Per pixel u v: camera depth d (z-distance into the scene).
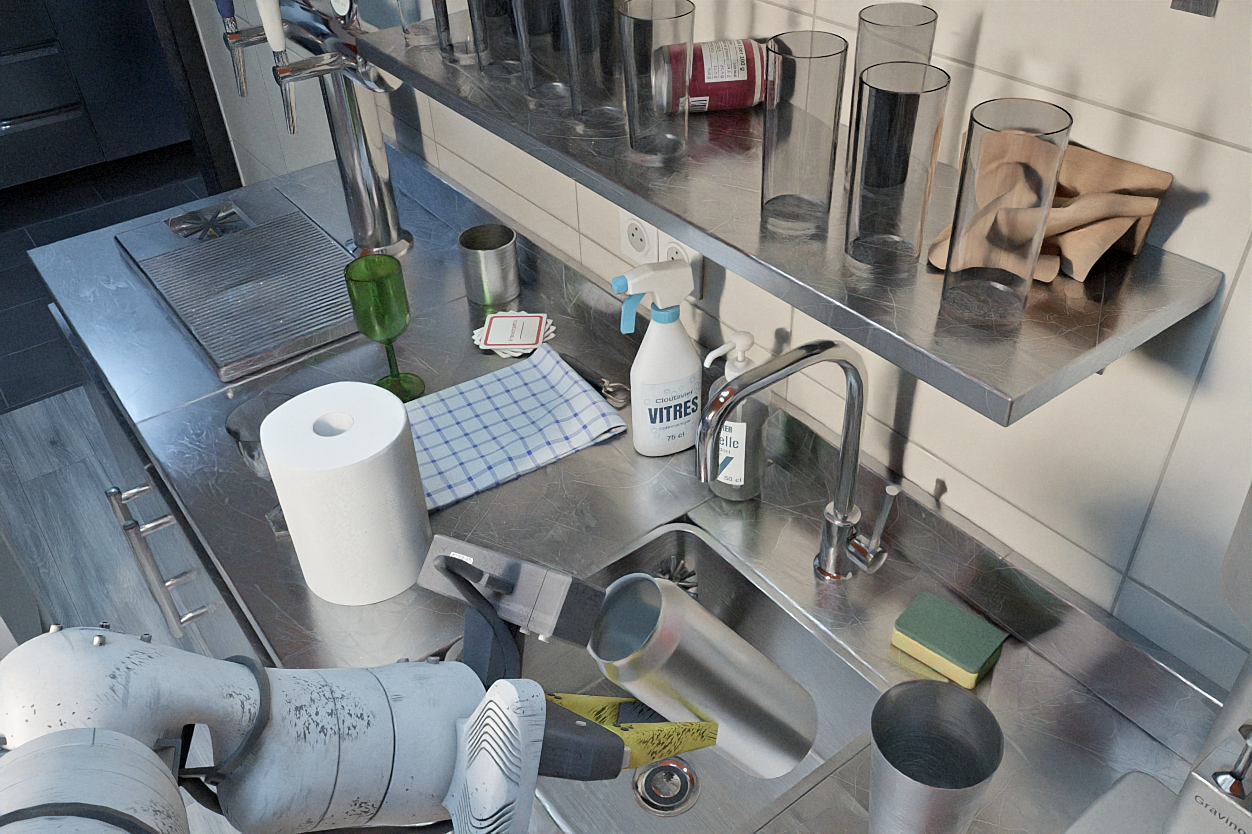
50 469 2.802
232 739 0.429
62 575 2.486
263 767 0.428
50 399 3.058
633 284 1.192
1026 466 1.015
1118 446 0.919
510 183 1.664
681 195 0.916
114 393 1.511
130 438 1.603
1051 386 0.691
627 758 0.535
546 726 0.525
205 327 1.591
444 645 1.116
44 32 3.696
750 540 1.221
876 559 1.108
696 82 1.019
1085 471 0.959
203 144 2.928
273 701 0.432
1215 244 0.778
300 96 2.323
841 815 0.942
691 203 0.903
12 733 0.377
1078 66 0.809
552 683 1.247
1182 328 0.826
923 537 1.148
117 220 3.966
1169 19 0.741
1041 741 0.994
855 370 0.987
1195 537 0.893
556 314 1.631
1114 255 0.803
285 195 1.949
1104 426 0.922
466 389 1.469
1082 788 0.955
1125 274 0.781
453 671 0.507
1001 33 0.851
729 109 1.057
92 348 1.606
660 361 1.263
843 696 1.109
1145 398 0.878
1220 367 0.813
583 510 1.273
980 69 0.880
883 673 1.063
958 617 1.076
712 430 0.897
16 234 3.904
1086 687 1.038
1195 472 0.868
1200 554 0.895
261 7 1.423
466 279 1.649
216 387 1.511
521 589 0.503
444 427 1.406
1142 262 0.793
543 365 1.502
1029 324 0.733
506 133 1.076
